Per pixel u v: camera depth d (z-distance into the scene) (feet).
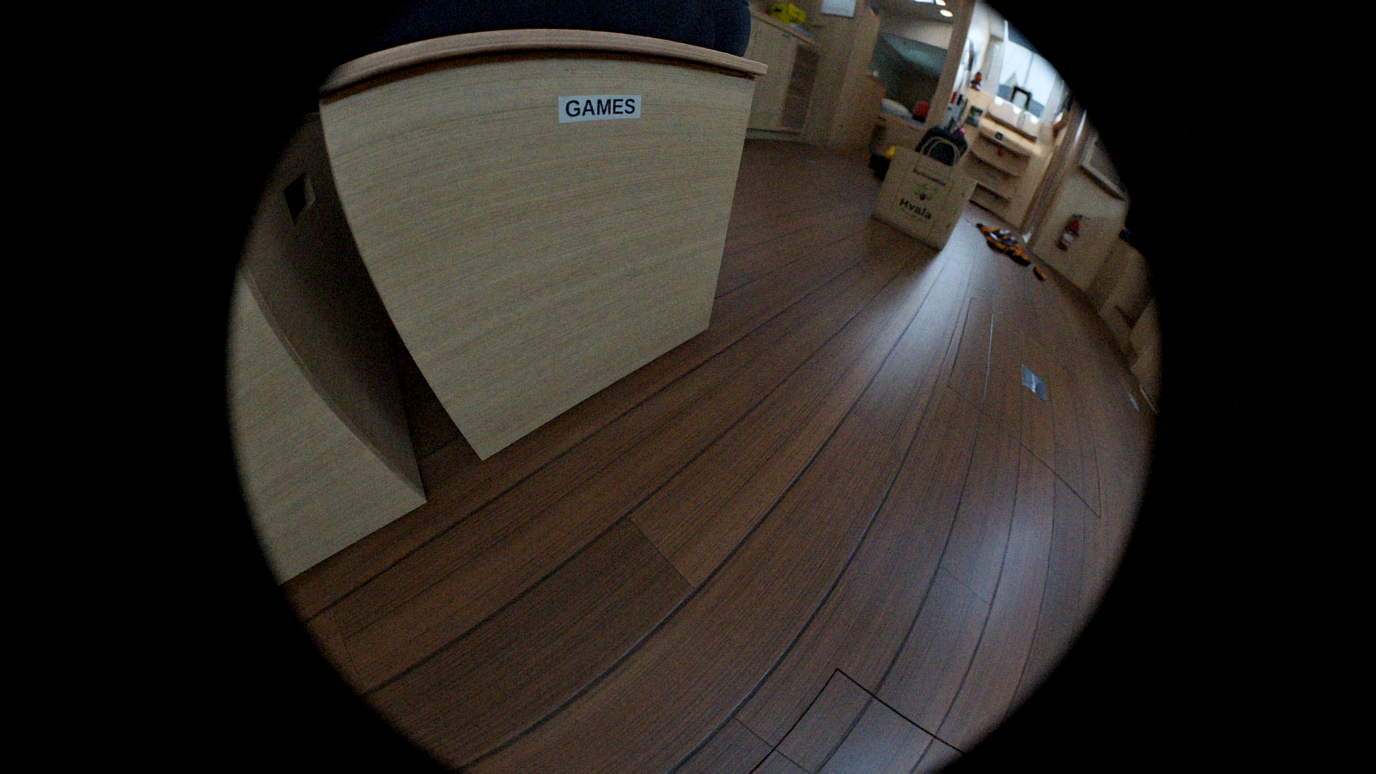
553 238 0.782
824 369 1.640
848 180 5.438
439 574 0.781
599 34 0.488
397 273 0.537
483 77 0.431
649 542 0.979
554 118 0.589
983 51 5.803
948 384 1.699
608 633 0.775
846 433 1.371
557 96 0.559
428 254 0.570
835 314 2.018
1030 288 3.509
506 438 1.066
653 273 1.142
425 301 0.620
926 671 0.709
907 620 0.839
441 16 0.293
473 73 0.413
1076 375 2.110
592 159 0.720
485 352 0.822
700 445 1.252
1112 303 3.748
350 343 0.767
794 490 1.161
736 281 2.127
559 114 0.589
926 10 6.159
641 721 0.616
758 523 1.062
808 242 2.797
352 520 0.685
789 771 0.522
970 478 1.255
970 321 2.313
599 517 1.012
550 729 0.557
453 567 0.809
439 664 0.599
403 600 0.690
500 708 0.565
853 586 0.926
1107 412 1.806
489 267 0.698
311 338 0.511
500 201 0.625
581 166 0.712
